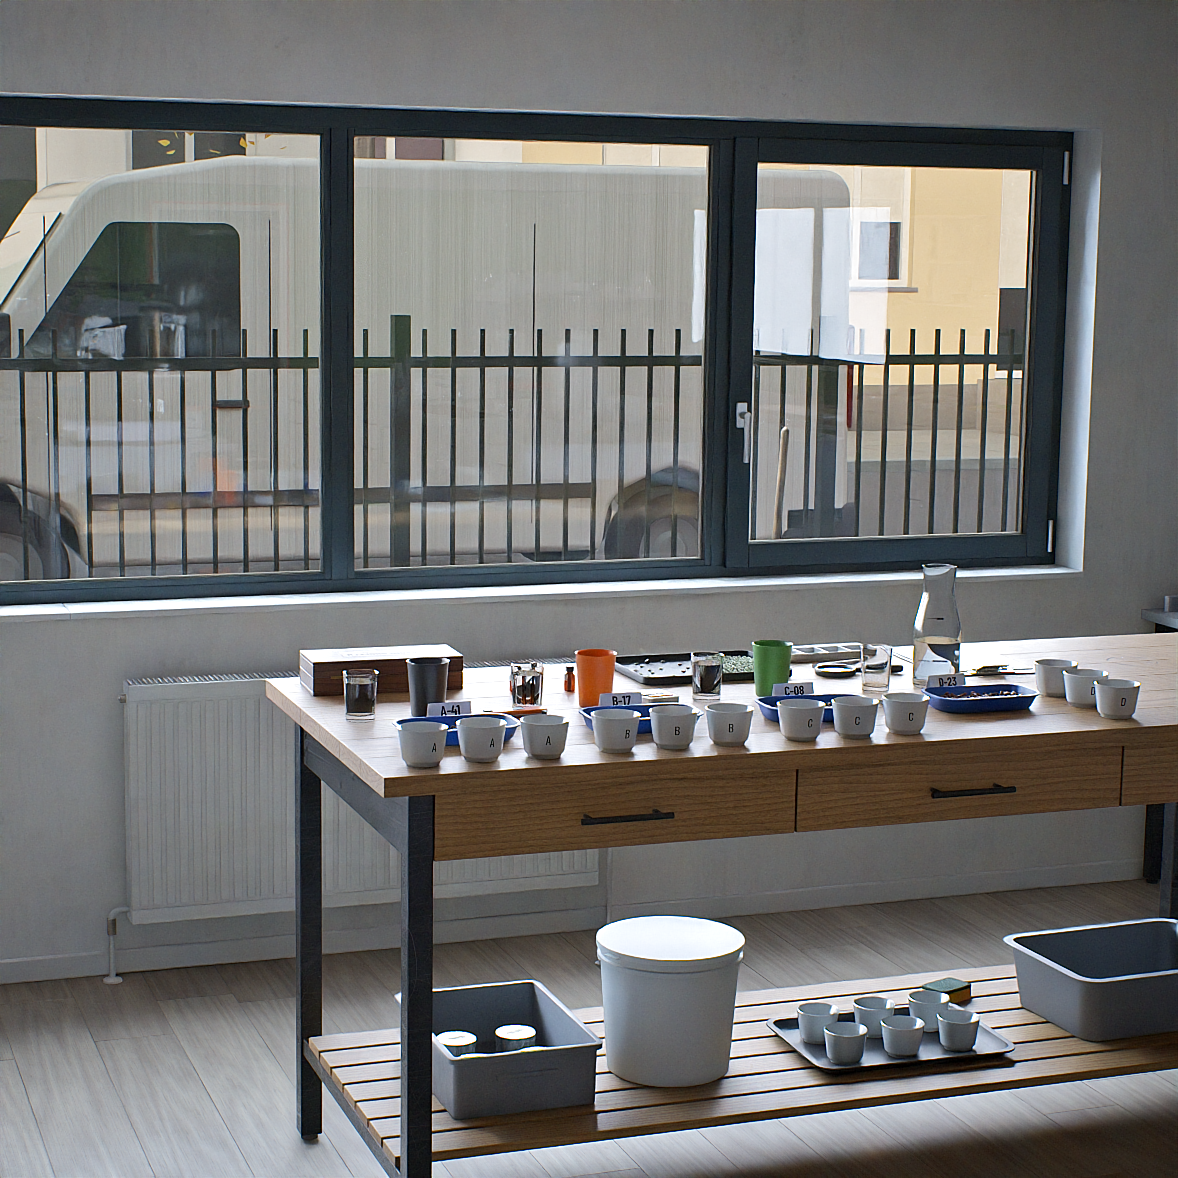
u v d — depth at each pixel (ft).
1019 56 20.788
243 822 19.042
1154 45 21.236
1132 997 15.489
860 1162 15.443
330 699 14.727
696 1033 14.511
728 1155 15.530
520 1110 14.098
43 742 18.708
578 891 20.494
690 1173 15.222
